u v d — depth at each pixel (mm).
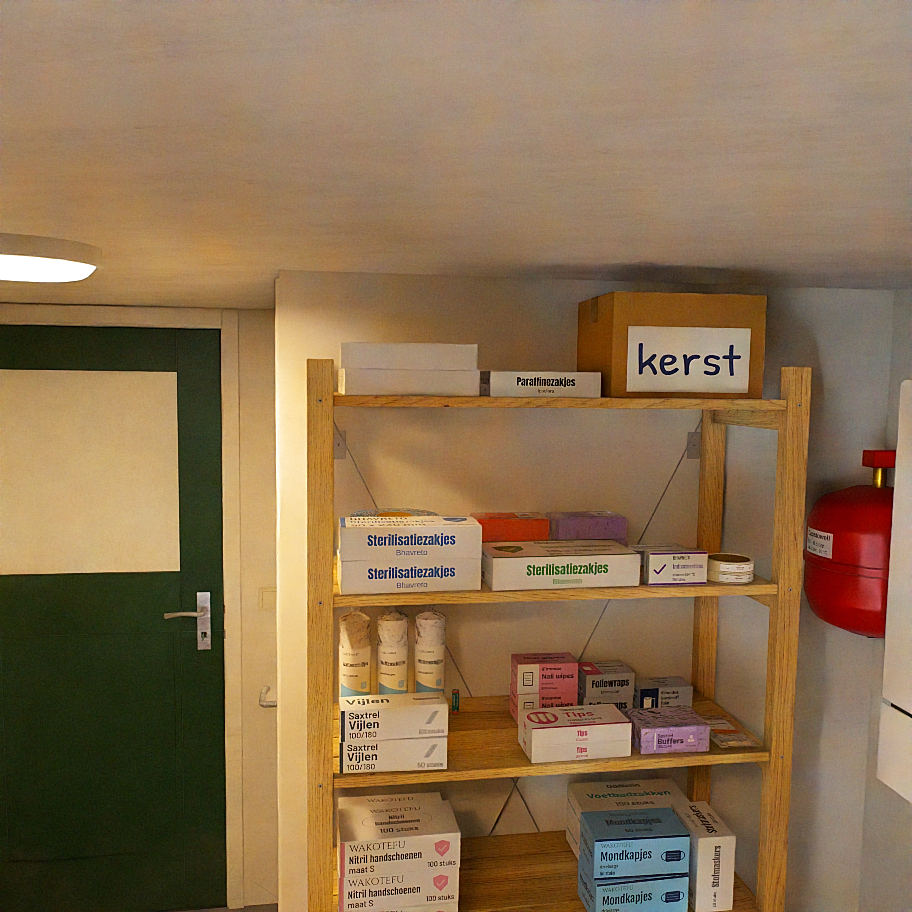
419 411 1789
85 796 2810
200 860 2897
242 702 2869
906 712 1479
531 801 1910
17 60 580
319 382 1393
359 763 1482
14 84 629
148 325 2711
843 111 665
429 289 1769
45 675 2754
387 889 1511
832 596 1705
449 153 806
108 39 542
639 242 1315
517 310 1803
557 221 1148
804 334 1912
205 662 2839
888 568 1639
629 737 1560
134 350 2713
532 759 1529
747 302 1548
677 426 1884
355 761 1481
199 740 2859
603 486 1869
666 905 1602
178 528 2800
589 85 614
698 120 693
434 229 1224
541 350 1819
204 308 2733
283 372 1737
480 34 525
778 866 1612
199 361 2748
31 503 2720
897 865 1930
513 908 1625
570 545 1607
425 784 1866
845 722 2019
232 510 2792
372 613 1812
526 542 1631
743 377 1560
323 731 1447
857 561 1664
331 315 1742
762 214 1080
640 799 1802
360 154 815
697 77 595
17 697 2746
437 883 1526
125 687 2798
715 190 948
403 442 1789
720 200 1000
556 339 1822
